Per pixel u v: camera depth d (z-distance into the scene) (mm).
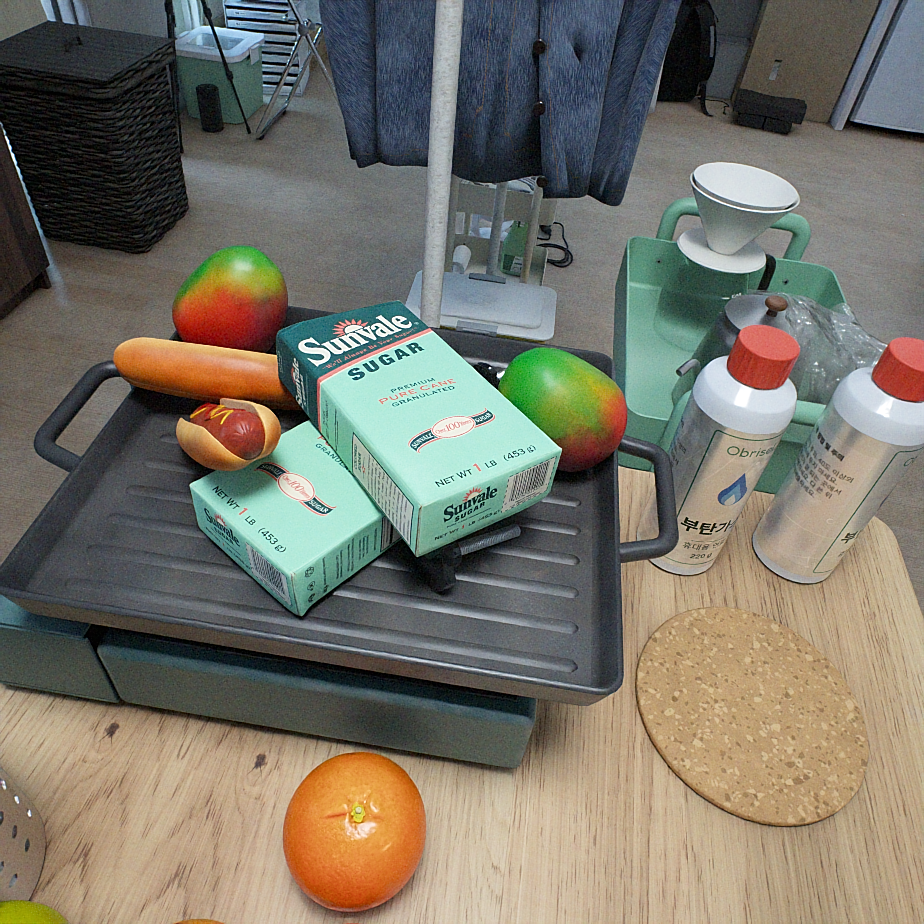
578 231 2561
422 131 1108
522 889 418
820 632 564
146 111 2068
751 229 785
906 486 1757
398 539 430
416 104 1080
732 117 3561
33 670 446
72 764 446
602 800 458
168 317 1991
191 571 410
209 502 393
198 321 496
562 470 475
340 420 399
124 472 458
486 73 1006
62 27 2093
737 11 3872
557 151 1062
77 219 2155
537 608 412
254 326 503
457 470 363
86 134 1955
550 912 411
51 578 399
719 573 597
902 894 434
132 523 429
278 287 505
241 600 399
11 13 2247
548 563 435
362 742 455
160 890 403
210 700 442
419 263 2311
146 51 2006
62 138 1975
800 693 514
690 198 929
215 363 462
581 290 2278
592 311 2196
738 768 471
